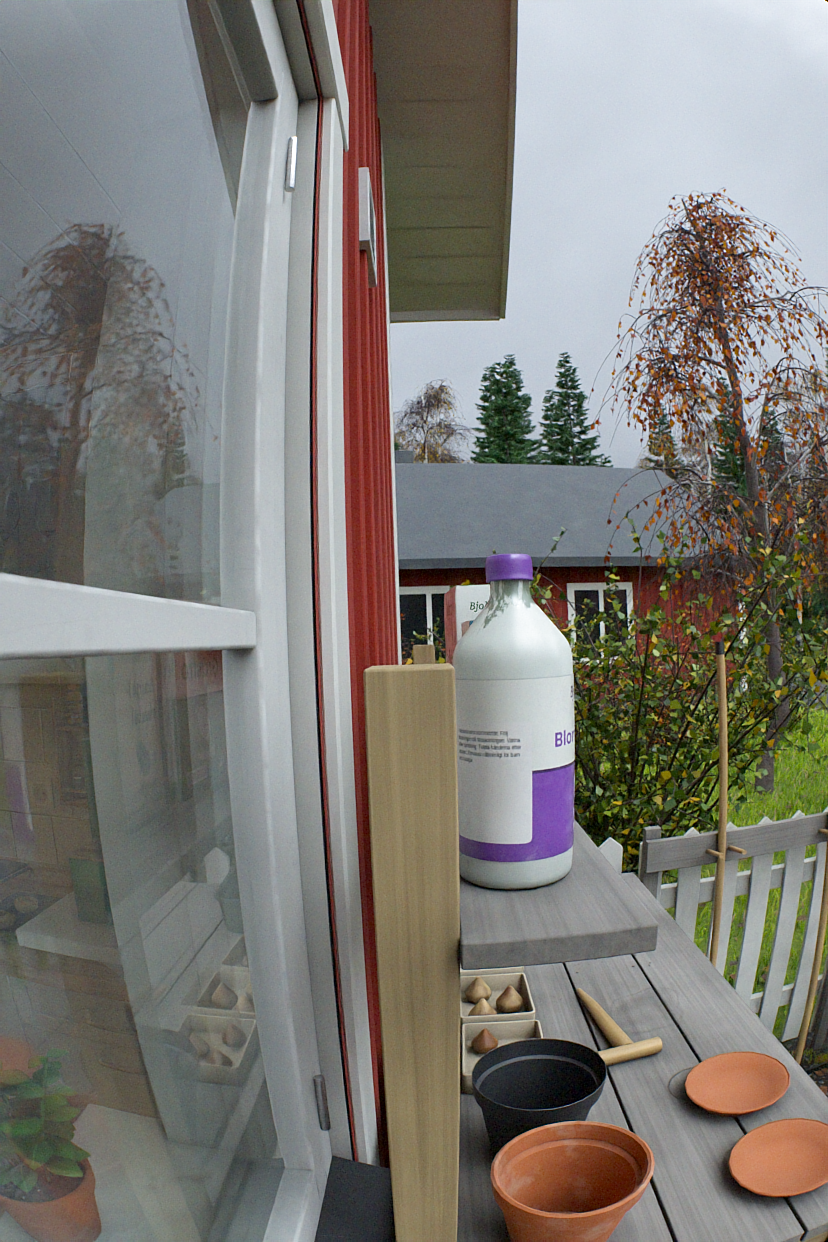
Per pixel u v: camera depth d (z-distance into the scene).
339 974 0.558
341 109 0.612
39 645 0.181
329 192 0.575
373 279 1.123
